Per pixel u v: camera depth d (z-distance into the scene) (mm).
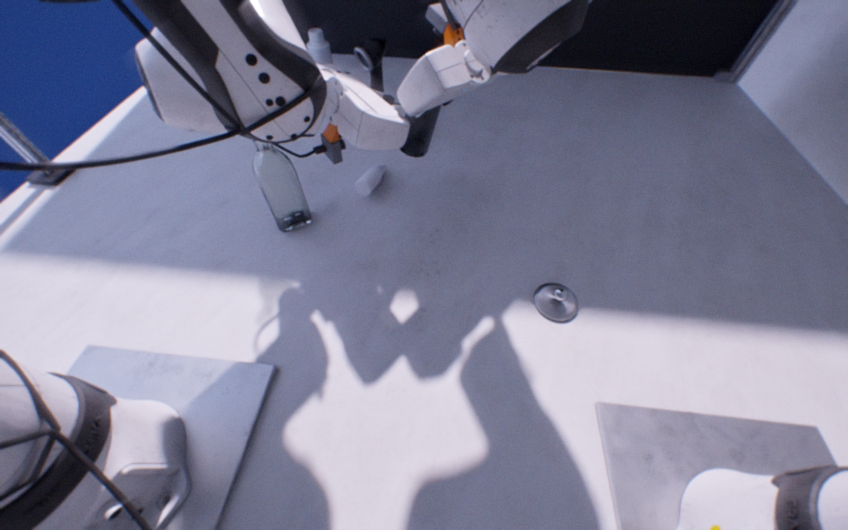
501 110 880
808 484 276
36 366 469
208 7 222
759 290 560
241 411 429
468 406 446
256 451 412
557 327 515
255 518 373
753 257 602
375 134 445
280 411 439
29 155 653
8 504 256
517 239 619
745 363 486
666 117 871
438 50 435
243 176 711
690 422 429
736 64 961
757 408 449
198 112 359
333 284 555
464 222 642
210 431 415
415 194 686
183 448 400
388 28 992
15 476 250
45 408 262
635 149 787
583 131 828
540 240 618
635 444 413
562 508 382
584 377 471
